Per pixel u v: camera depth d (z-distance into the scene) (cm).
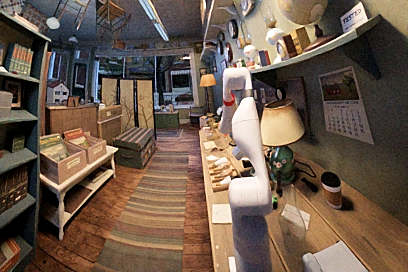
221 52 232.6
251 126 26.0
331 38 24.4
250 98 35.3
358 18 17.3
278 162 24.4
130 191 52.9
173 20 365.0
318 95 34.3
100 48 487.8
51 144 46.2
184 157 139.2
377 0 13.4
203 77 251.2
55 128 65.2
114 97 250.5
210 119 169.9
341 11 28.7
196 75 423.0
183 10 321.9
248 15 122.3
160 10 313.7
